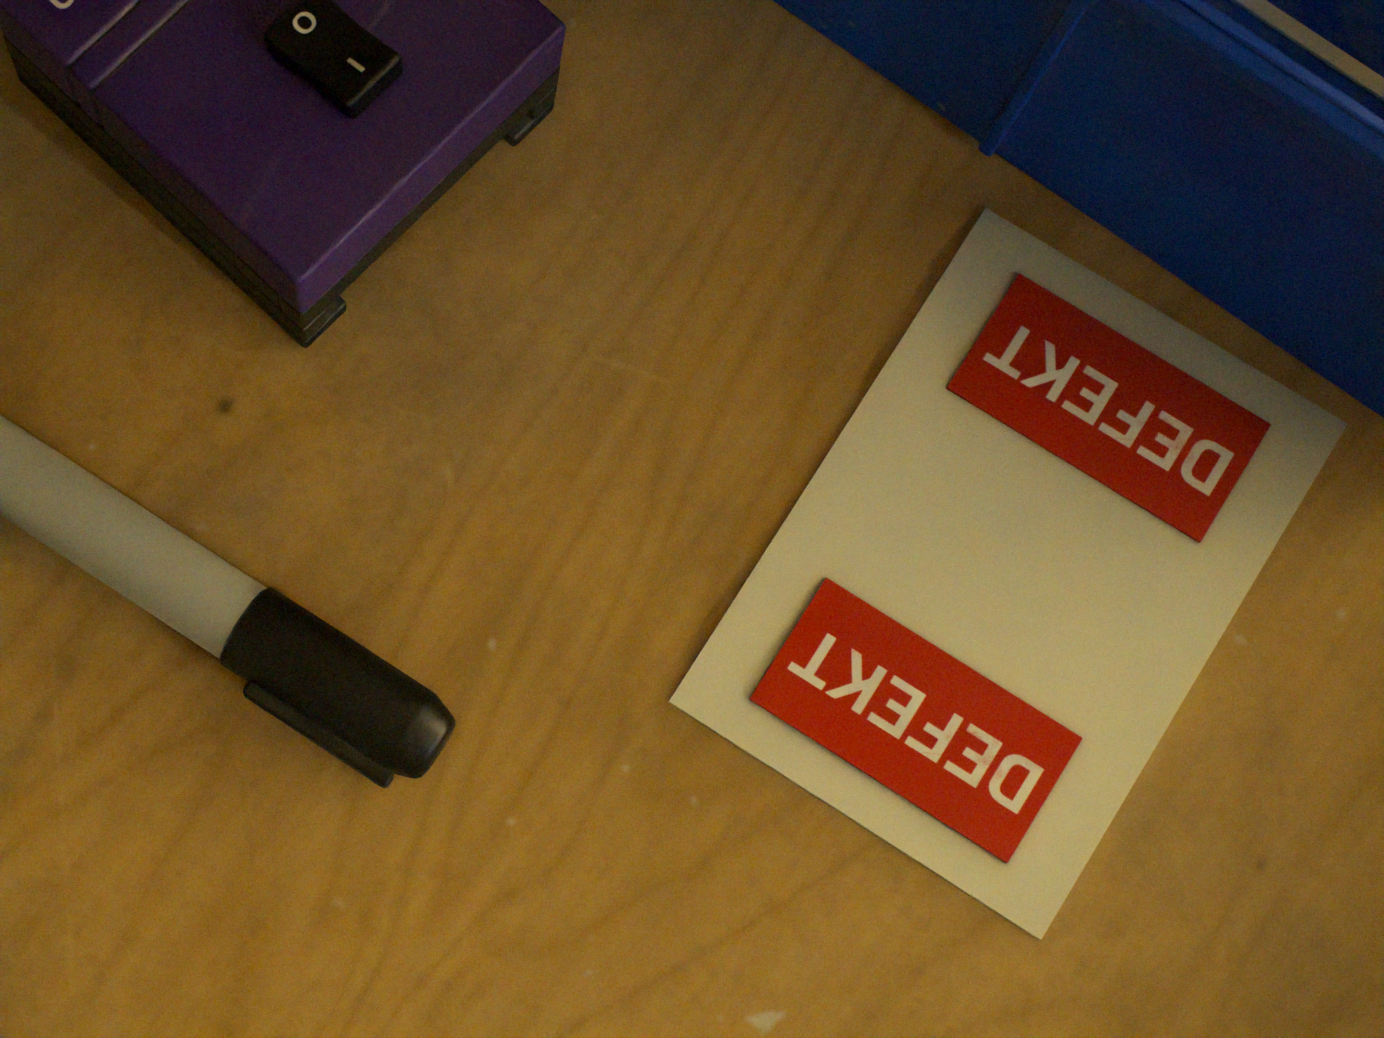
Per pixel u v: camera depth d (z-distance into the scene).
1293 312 0.403
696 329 0.418
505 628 0.406
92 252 0.422
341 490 0.412
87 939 0.395
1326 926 0.393
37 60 0.404
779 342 0.417
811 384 0.415
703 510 0.410
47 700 0.404
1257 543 0.407
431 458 0.413
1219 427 0.411
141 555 0.394
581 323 0.418
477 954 0.394
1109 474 0.409
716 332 0.418
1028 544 0.407
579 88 0.428
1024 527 0.408
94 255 0.422
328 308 0.415
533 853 0.397
